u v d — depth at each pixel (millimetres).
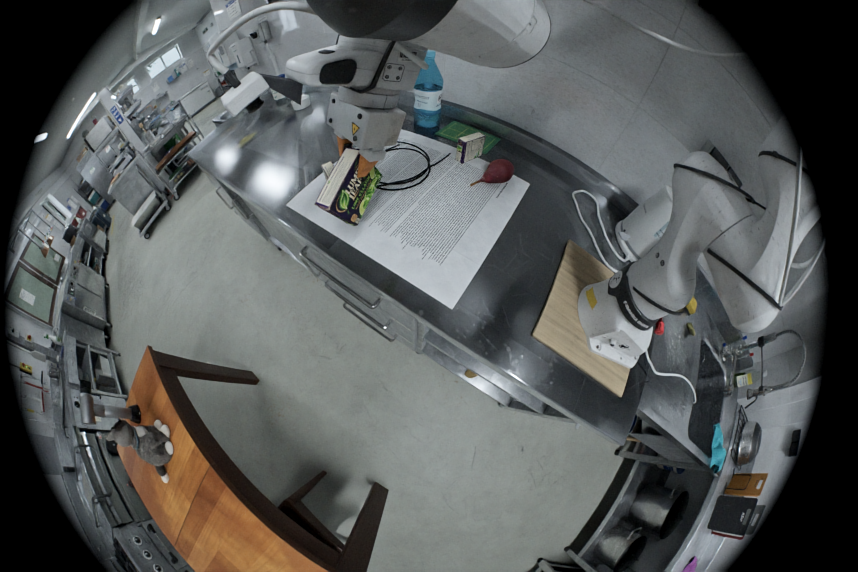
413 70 148
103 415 202
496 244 478
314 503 928
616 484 890
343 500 950
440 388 1195
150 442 287
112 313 1272
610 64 239
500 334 410
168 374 512
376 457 1057
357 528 552
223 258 1486
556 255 473
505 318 421
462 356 758
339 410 1144
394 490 987
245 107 106
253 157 624
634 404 347
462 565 771
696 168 112
